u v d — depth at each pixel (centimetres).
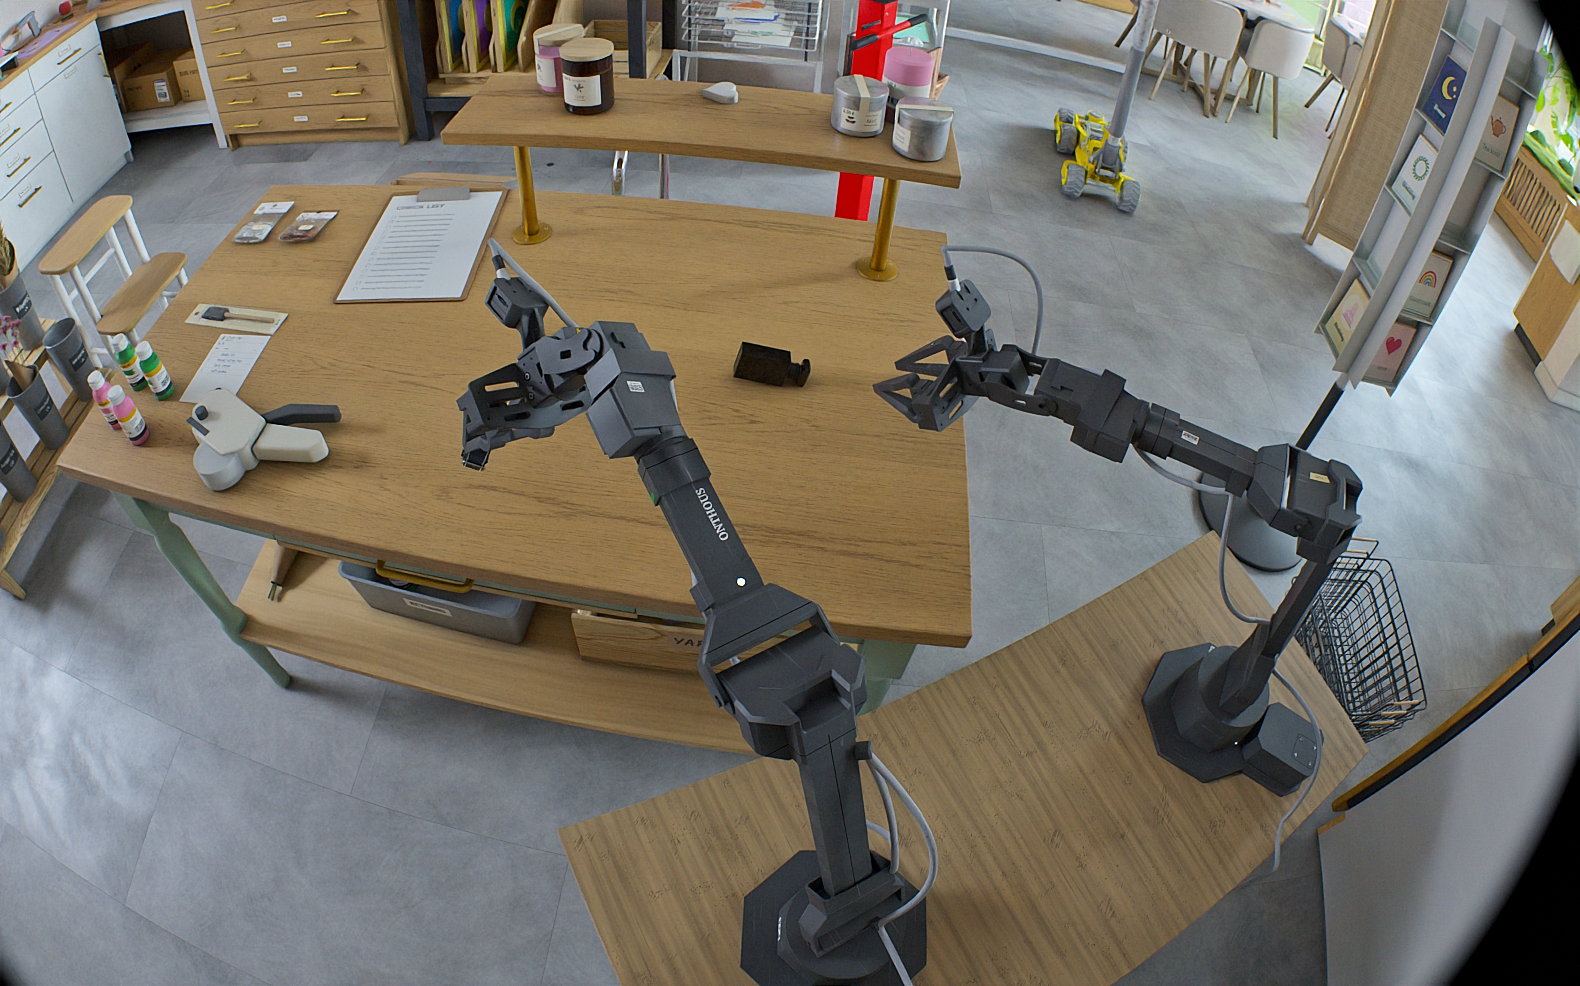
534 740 153.2
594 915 78.7
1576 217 212.8
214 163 313.8
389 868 131.5
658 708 133.4
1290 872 126.6
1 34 247.1
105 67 279.1
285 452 93.9
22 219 253.1
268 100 297.7
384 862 132.2
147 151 331.0
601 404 64.5
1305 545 66.4
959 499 96.1
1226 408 222.7
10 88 222.8
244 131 310.2
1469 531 188.5
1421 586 175.5
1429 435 218.7
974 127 335.0
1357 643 154.2
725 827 86.8
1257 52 337.6
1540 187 333.3
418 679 134.1
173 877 120.7
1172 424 74.1
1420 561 181.6
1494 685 88.2
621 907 79.5
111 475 92.9
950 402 86.4
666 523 92.7
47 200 267.3
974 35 365.5
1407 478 204.4
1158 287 262.6
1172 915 75.8
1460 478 204.6
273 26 270.7
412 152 308.8
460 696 132.6
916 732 95.2
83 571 168.5
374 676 134.3
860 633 85.9
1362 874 110.1
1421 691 152.4
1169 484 201.9
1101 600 108.0
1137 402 75.7
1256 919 120.6
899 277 124.8
